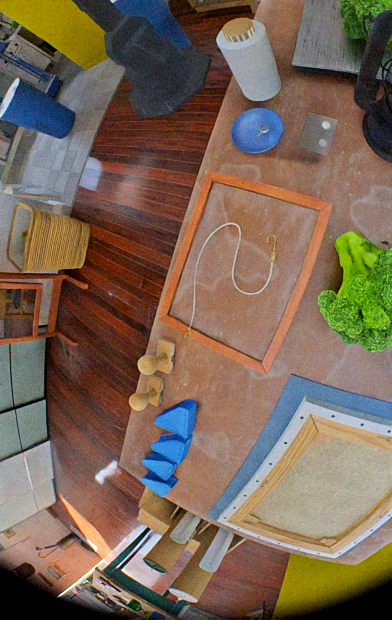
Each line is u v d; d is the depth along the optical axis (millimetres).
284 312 309
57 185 1896
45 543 1314
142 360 335
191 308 373
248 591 652
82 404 1554
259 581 673
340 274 300
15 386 1463
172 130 1395
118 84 1713
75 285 1640
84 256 1584
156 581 1041
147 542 1175
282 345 323
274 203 335
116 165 1568
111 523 1385
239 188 360
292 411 297
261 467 284
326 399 280
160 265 1327
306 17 308
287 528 245
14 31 1810
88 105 1866
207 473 339
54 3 1067
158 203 1375
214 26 1373
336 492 231
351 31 247
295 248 317
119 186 1528
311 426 265
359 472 225
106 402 1437
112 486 1386
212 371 362
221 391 352
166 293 387
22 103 1375
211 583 812
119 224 1490
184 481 356
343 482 231
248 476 304
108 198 1562
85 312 1570
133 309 1382
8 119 1409
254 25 239
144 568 1143
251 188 345
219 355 360
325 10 291
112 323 1448
